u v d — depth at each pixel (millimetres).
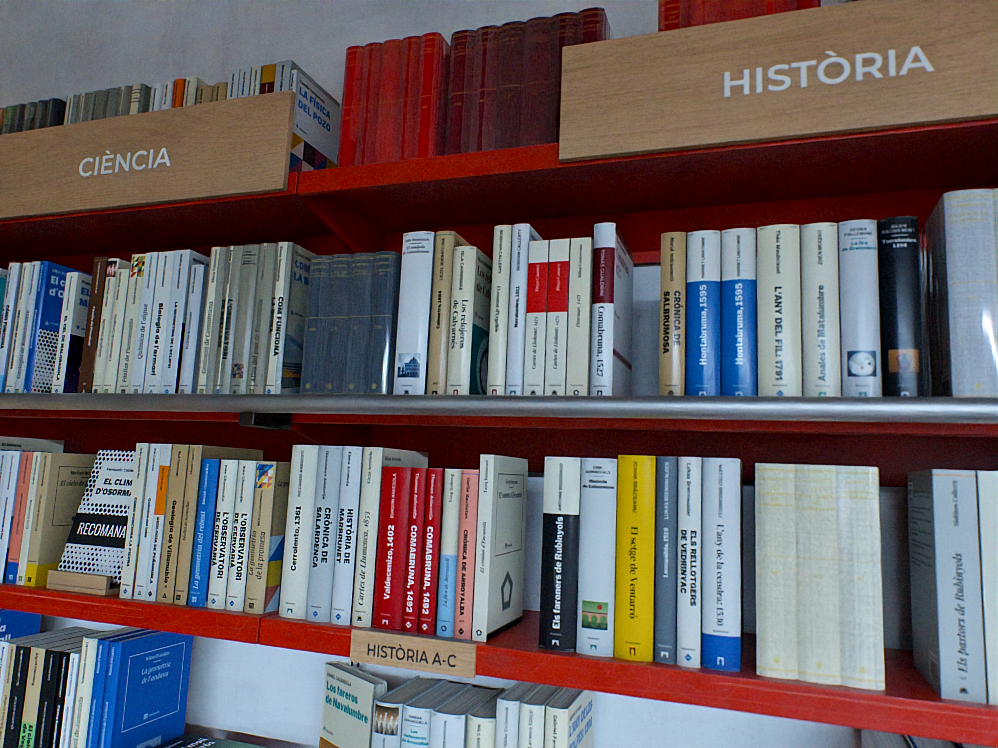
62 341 1220
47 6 1755
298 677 1276
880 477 1014
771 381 846
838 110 835
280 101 1103
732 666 821
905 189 1052
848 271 840
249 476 1066
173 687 1193
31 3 1776
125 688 1103
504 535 983
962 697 744
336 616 982
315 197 1125
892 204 1061
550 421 906
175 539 1090
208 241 1441
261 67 1234
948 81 802
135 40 1641
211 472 1085
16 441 1305
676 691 813
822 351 836
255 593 1032
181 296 1152
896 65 822
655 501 885
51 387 1271
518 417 920
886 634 997
